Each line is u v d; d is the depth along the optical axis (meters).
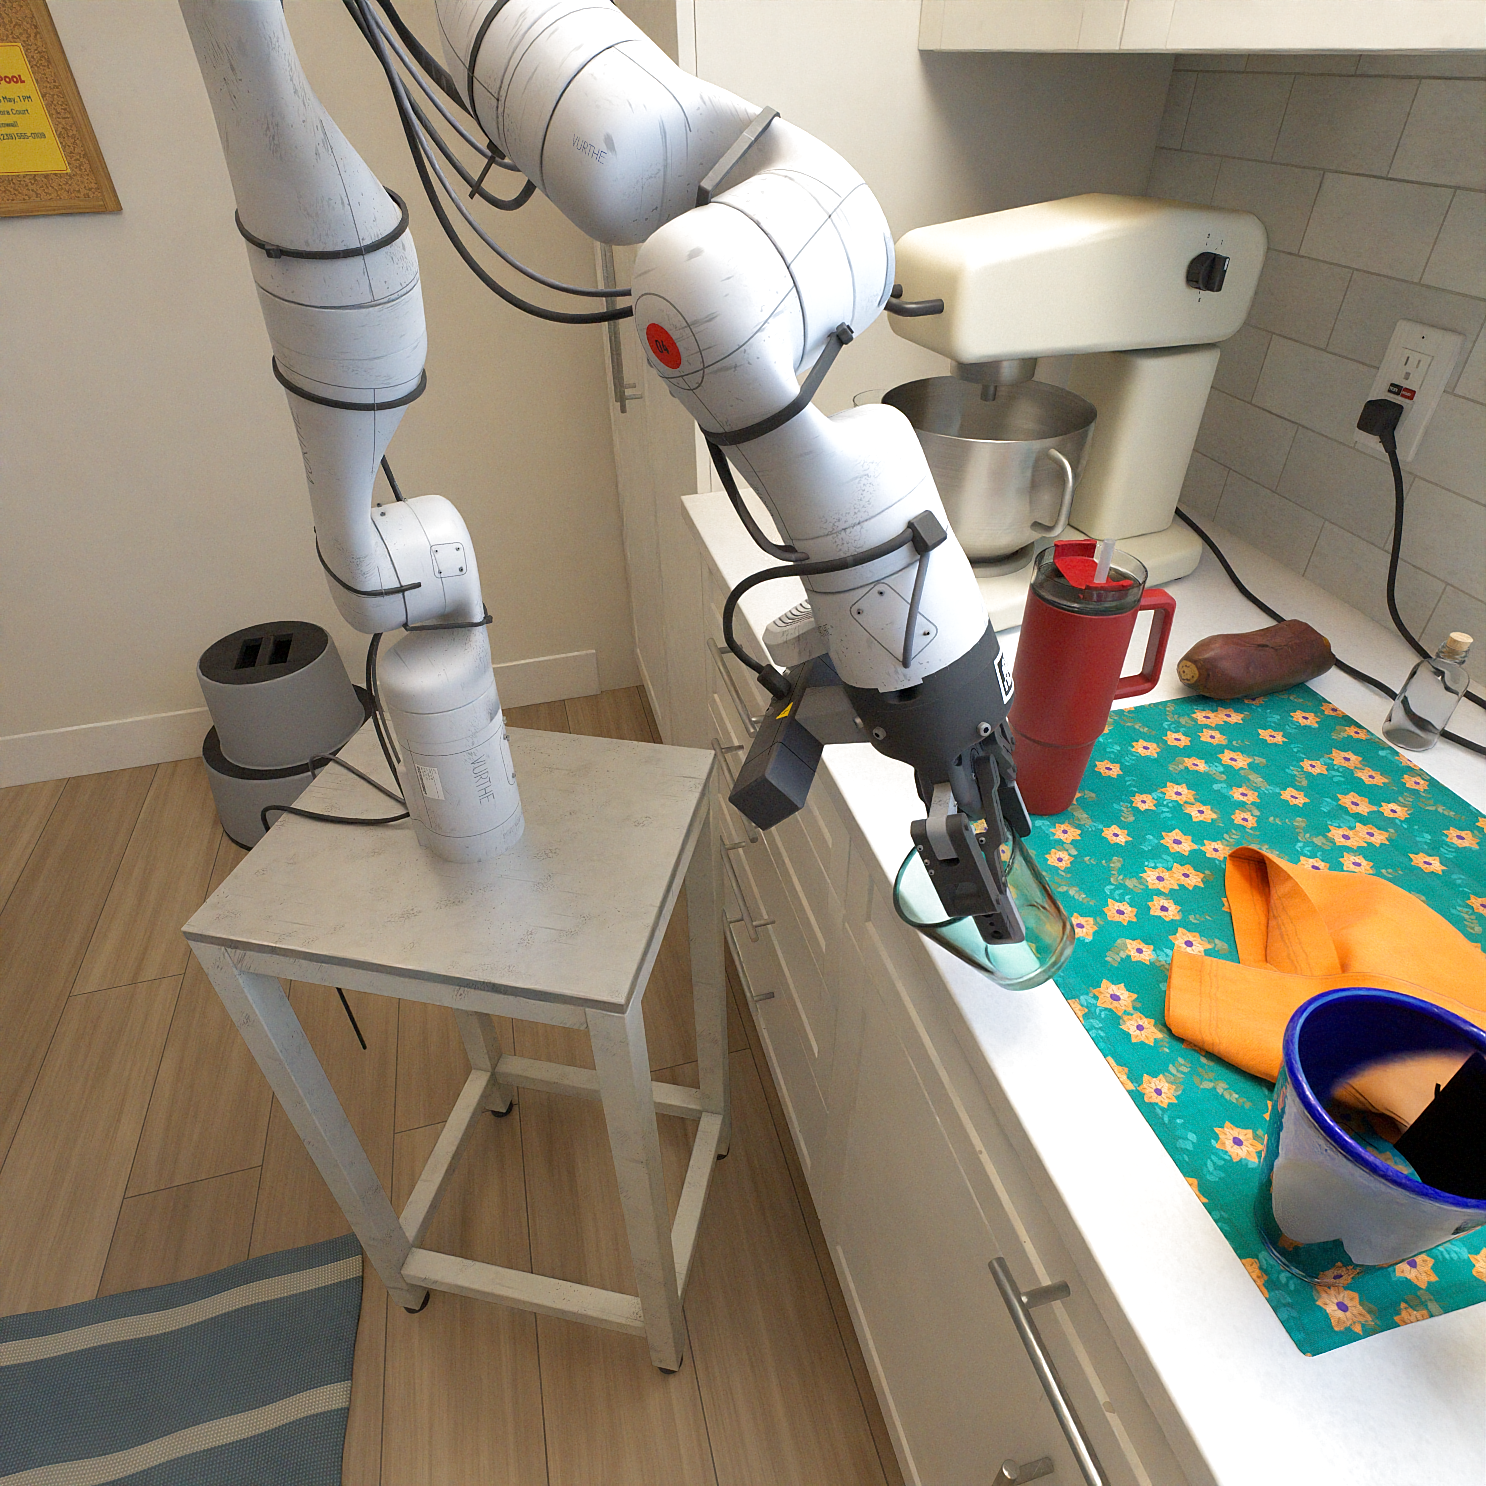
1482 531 0.817
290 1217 1.380
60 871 1.973
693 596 1.432
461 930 0.788
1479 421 0.804
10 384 1.745
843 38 0.973
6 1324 1.261
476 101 0.363
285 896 0.823
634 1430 1.161
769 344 0.324
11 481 1.840
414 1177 1.426
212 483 1.938
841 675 0.430
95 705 2.154
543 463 2.092
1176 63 1.067
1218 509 1.119
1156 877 0.654
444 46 0.367
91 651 2.078
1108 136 1.099
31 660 2.056
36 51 1.483
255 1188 1.416
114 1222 1.378
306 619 2.163
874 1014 0.837
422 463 2.024
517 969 0.754
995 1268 0.551
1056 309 0.798
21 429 1.792
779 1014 1.318
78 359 1.750
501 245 1.819
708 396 0.347
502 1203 1.391
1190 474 1.155
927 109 1.033
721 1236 1.348
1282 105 0.941
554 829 0.888
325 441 0.578
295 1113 0.966
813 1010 1.102
